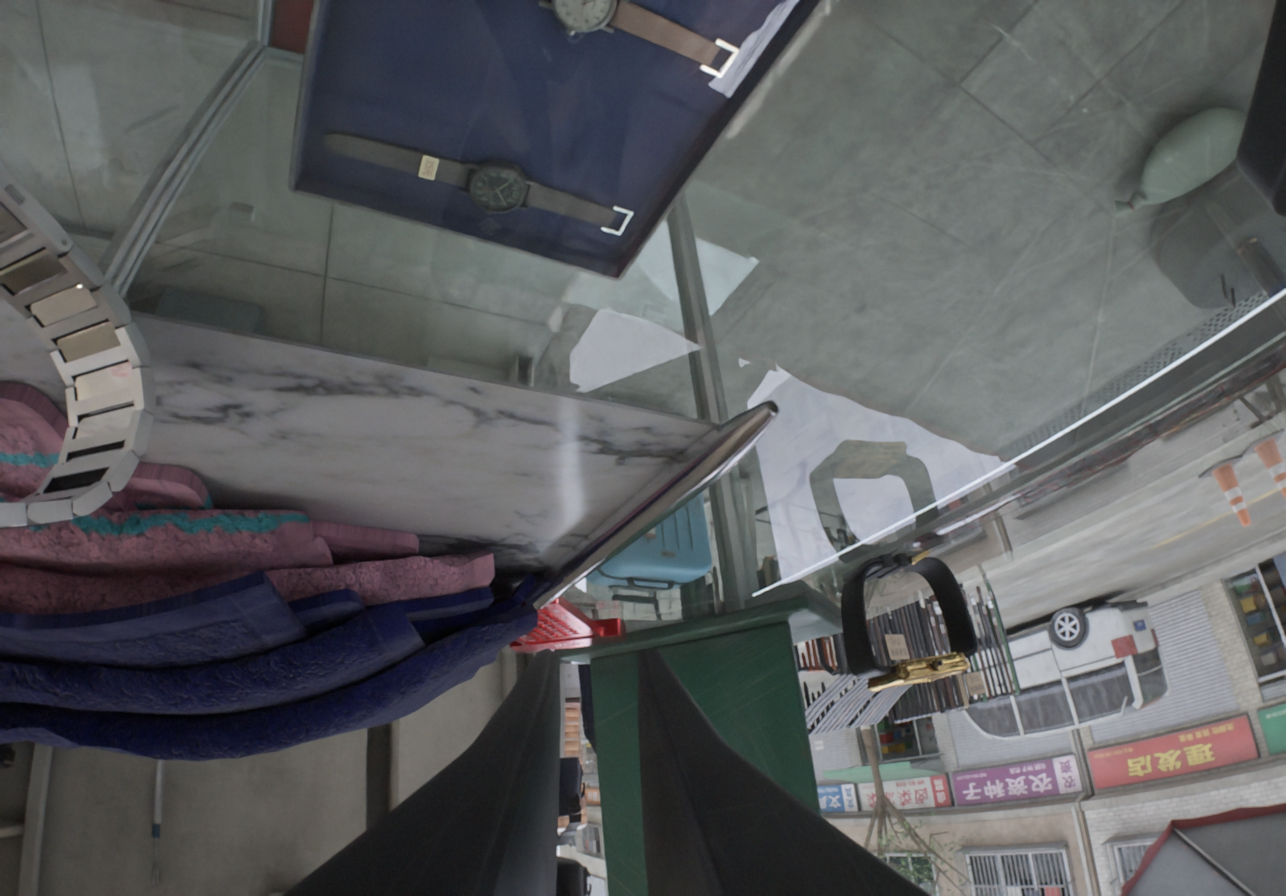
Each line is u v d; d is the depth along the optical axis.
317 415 0.111
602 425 0.125
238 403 0.104
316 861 1.008
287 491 0.137
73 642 0.106
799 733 0.269
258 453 0.120
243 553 0.130
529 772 0.053
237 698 0.128
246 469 0.126
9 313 0.072
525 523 0.168
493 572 0.178
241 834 0.961
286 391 0.103
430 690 0.210
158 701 0.119
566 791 1.163
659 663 0.079
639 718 0.082
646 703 0.071
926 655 2.530
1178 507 4.146
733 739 0.281
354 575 0.154
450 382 0.107
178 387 0.097
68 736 0.110
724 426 0.125
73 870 0.749
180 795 0.936
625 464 0.142
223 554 0.127
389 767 1.259
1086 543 4.604
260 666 0.131
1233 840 1.879
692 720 0.063
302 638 0.140
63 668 0.110
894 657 2.329
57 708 0.114
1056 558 4.905
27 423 0.091
